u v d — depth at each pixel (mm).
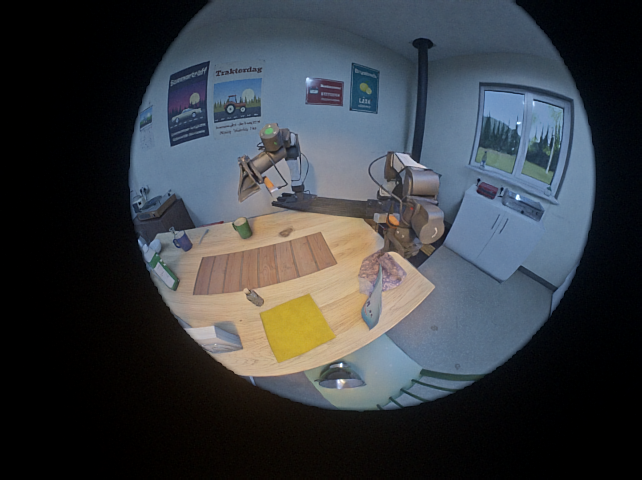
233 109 740
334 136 1372
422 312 697
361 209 841
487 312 502
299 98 1040
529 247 515
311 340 193
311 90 1066
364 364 222
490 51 681
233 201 963
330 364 211
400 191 1583
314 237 606
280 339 170
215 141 727
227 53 489
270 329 188
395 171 516
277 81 869
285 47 759
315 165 1366
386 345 307
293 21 653
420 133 1406
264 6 357
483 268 922
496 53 646
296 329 215
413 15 617
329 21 767
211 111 620
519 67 506
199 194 720
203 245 358
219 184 842
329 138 1350
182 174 564
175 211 463
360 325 258
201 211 753
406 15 636
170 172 461
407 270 455
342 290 373
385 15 679
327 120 1268
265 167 330
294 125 1110
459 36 698
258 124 919
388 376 159
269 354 112
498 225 816
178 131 448
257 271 366
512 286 600
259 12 399
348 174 1634
